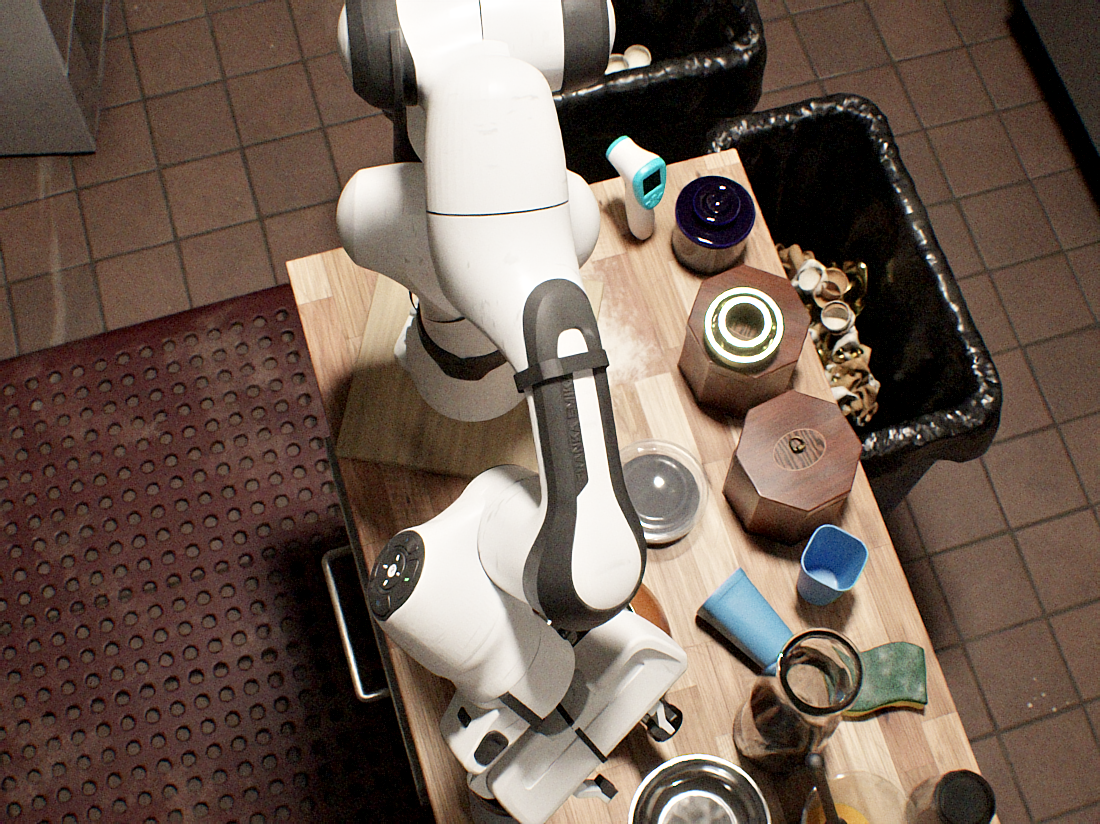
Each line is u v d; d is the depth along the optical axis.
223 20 3.166
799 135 2.189
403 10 1.235
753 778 1.741
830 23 3.206
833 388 2.184
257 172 3.035
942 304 2.072
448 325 1.692
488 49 1.229
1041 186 3.076
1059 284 2.996
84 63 2.937
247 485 2.796
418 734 1.749
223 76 3.118
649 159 1.864
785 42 3.185
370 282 1.956
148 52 3.132
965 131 3.119
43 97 2.852
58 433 2.808
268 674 2.657
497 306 1.196
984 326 2.957
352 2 1.246
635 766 1.742
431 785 1.728
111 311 2.916
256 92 3.104
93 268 2.950
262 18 3.170
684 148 2.450
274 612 2.698
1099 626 2.743
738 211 1.894
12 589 2.698
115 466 2.788
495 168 1.184
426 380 1.855
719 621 1.760
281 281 2.949
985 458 2.857
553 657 1.306
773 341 1.776
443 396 1.851
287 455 2.806
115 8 3.172
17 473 2.778
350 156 3.054
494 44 1.234
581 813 1.721
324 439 1.967
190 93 3.099
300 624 2.691
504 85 1.181
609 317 1.947
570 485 1.193
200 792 2.580
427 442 1.864
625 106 2.230
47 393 2.837
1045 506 2.825
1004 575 2.775
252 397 2.845
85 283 2.936
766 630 1.750
